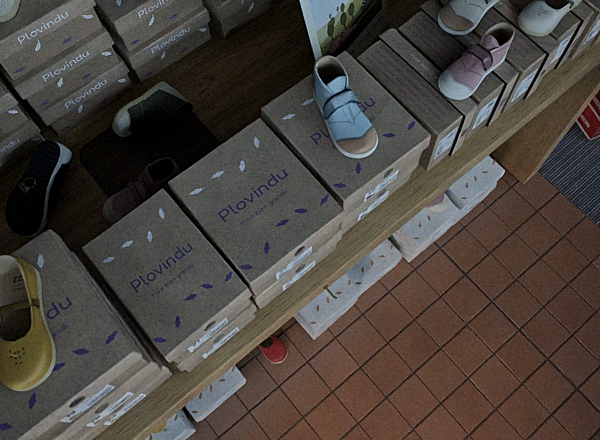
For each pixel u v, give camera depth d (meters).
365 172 0.895
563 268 1.845
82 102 1.080
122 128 1.060
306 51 1.183
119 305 0.912
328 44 1.069
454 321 1.788
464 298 1.814
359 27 1.127
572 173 1.964
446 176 1.078
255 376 1.736
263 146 0.913
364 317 1.796
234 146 0.914
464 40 1.010
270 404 1.707
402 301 1.813
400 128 0.922
